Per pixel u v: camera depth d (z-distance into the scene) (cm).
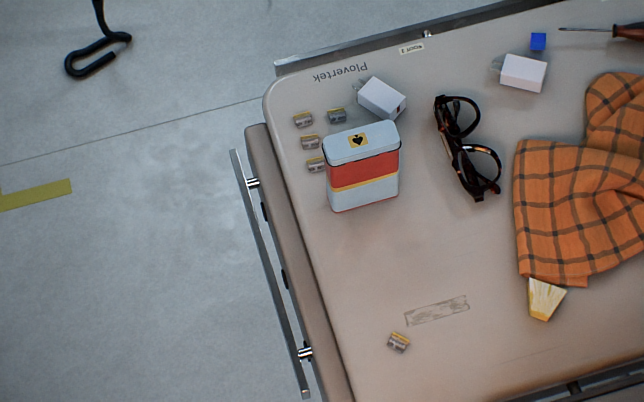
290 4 281.0
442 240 159.5
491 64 172.5
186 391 236.9
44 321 244.9
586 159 158.3
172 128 265.9
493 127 167.5
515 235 159.5
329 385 152.6
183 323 243.7
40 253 252.2
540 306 152.8
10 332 244.0
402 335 153.3
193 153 262.6
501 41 174.4
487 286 156.1
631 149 162.9
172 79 272.0
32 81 273.0
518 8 181.2
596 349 151.6
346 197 159.5
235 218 254.7
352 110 169.6
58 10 282.3
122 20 280.3
